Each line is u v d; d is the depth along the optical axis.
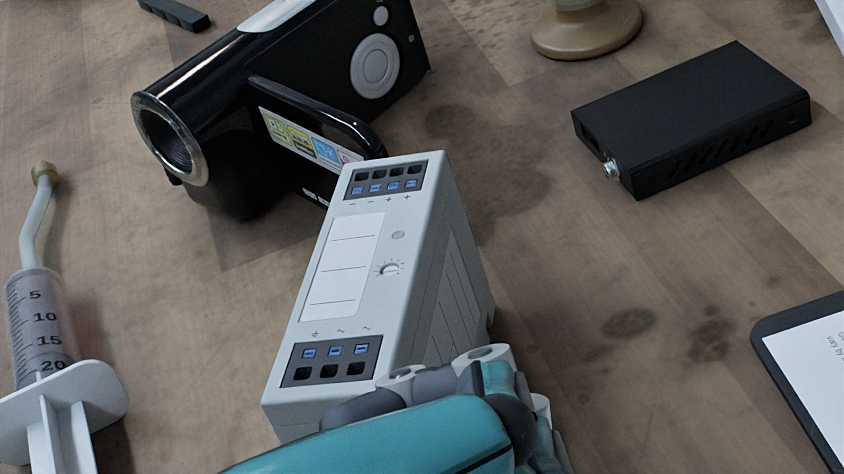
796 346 0.303
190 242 0.422
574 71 0.448
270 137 0.409
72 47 0.590
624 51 0.450
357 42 0.440
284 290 0.385
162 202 0.449
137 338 0.384
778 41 0.428
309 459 0.130
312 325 0.270
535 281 0.356
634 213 0.370
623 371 0.317
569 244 0.366
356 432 0.134
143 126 0.410
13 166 0.504
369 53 0.447
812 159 0.369
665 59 0.438
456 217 0.318
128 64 0.557
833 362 0.296
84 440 0.330
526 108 0.436
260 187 0.416
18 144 0.519
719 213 0.360
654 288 0.340
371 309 0.269
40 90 0.559
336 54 0.434
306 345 0.265
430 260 0.289
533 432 0.144
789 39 0.428
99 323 0.397
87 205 0.461
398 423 0.136
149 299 0.400
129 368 0.373
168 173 0.431
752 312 0.323
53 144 0.511
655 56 0.442
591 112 0.398
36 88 0.562
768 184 0.365
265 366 0.357
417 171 0.313
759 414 0.294
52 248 0.443
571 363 0.325
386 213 0.298
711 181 0.373
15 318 0.373
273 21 0.416
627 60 0.445
